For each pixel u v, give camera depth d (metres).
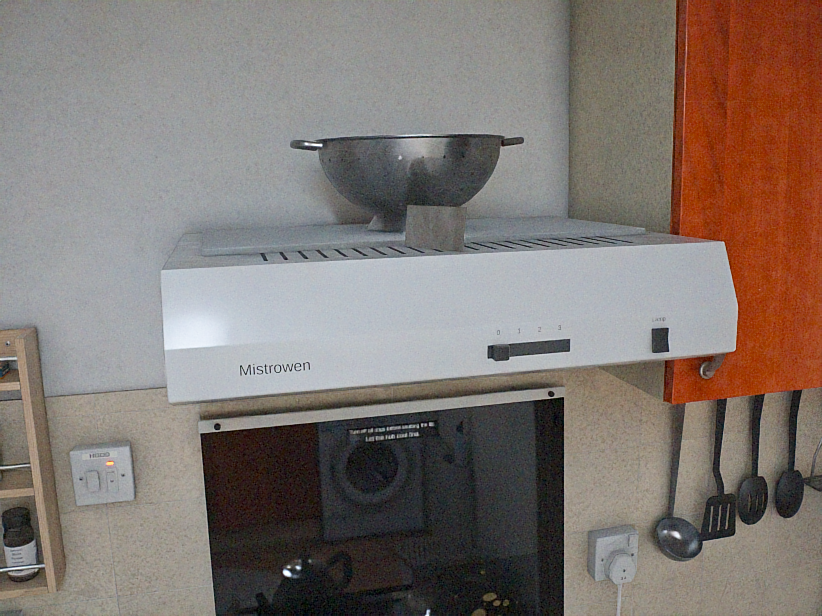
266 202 1.131
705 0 0.902
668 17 0.932
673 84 0.934
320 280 0.718
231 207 1.120
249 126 1.106
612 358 0.783
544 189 1.234
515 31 1.177
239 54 1.086
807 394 1.428
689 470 1.390
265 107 1.107
